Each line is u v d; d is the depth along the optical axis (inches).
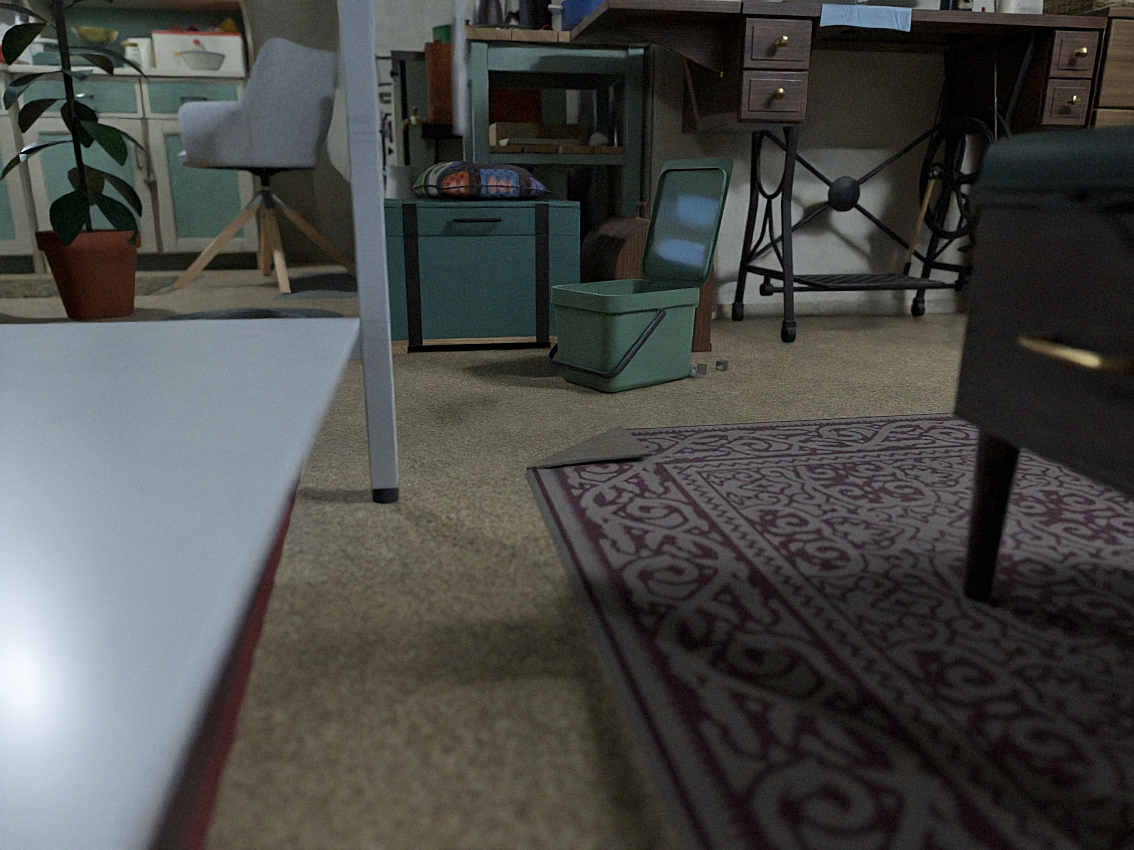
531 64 88.83
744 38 72.59
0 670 10.53
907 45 87.80
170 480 17.33
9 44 90.67
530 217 75.14
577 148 91.80
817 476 43.79
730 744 22.71
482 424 54.07
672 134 91.35
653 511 39.01
